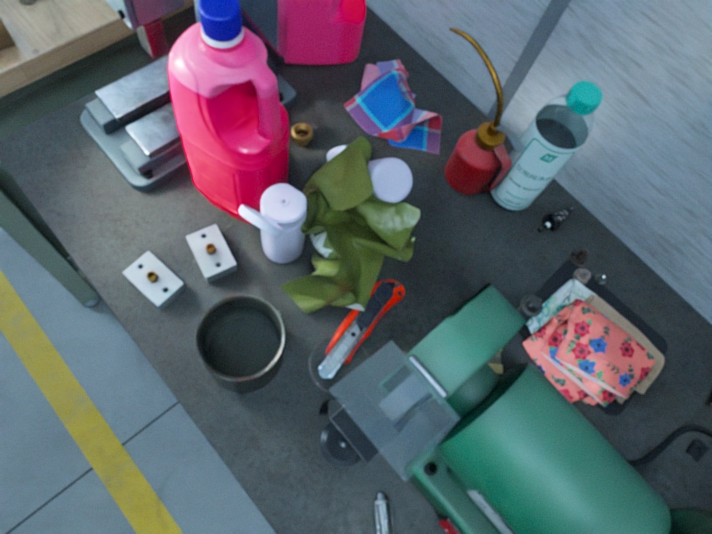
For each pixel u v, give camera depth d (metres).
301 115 0.776
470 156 0.692
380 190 0.614
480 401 0.475
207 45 0.456
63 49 0.762
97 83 0.942
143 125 0.678
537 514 0.429
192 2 0.855
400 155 0.768
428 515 0.584
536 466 0.430
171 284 0.633
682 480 0.630
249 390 0.600
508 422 0.439
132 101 0.690
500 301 0.475
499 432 0.438
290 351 0.638
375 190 0.615
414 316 0.673
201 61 0.466
